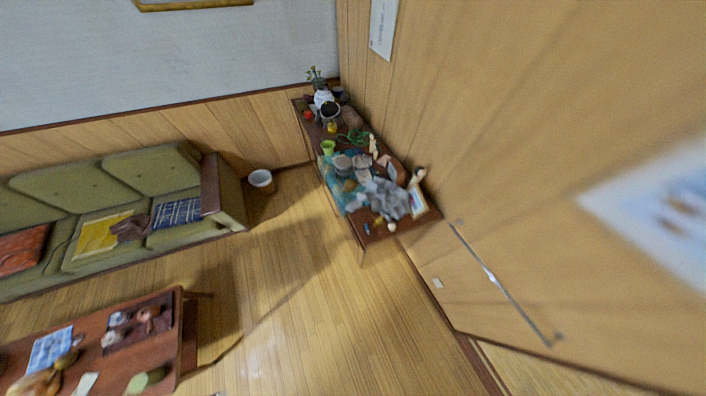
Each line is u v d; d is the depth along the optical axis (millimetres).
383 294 1651
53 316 1536
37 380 963
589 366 628
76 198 1457
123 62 1165
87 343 1105
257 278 1715
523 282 741
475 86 632
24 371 1034
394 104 1093
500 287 768
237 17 1180
